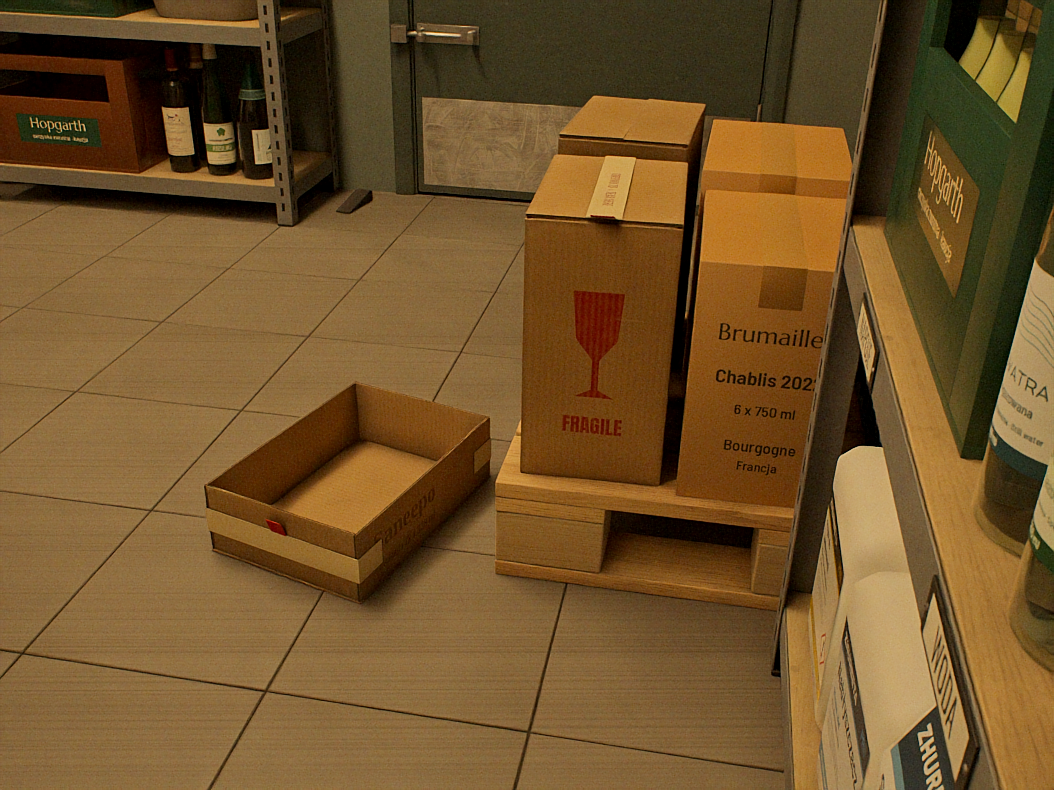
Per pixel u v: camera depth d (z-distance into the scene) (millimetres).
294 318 2092
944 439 615
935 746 641
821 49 2480
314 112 2781
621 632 1282
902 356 715
